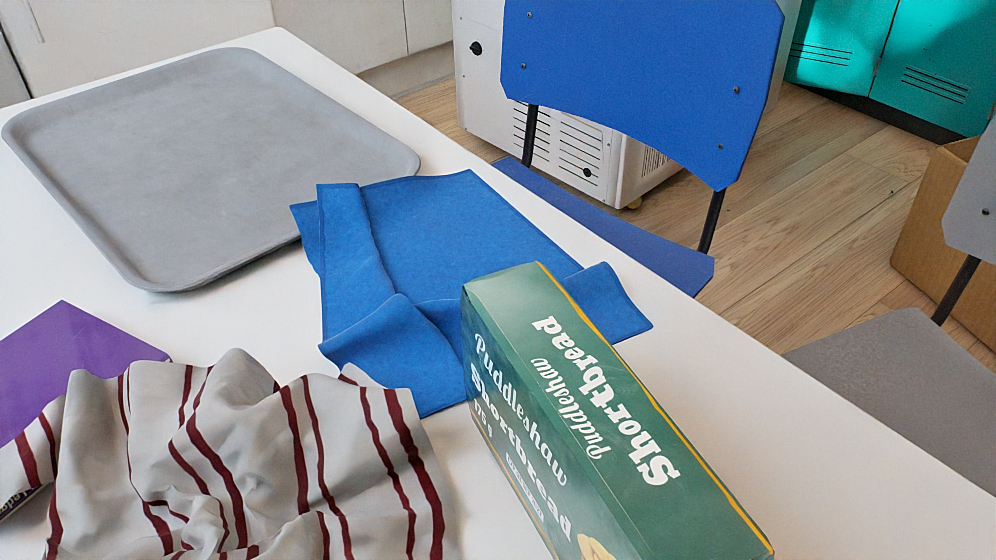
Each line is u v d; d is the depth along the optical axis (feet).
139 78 2.785
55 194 2.236
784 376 1.779
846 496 1.543
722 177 3.163
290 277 2.051
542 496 1.379
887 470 1.588
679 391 1.749
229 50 2.939
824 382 2.947
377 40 7.050
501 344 1.359
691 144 3.269
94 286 2.030
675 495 1.129
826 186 6.570
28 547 1.475
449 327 1.873
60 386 1.678
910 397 2.912
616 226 3.695
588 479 1.156
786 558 1.446
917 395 2.918
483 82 6.437
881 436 1.651
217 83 2.846
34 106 2.749
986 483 2.645
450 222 2.216
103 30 5.433
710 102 3.135
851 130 7.244
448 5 7.353
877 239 6.033
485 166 2.439
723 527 1.090
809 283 5.659
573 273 2.046
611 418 1.234
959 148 5.267
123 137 2.568
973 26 6.208
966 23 6.238
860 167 6.781
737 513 1.106
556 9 3.484
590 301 1.943
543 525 1.432
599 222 3.734
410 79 7.777
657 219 6.246
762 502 1.535
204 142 2.540
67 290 2.020
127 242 2.151
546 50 3.599
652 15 3.222
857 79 7.092
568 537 1.314
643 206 6.379
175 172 2.410
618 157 5.746
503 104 6.387
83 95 2.688
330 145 2.520
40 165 2.412
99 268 2.085
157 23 5.638
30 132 2.585
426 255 2.107
